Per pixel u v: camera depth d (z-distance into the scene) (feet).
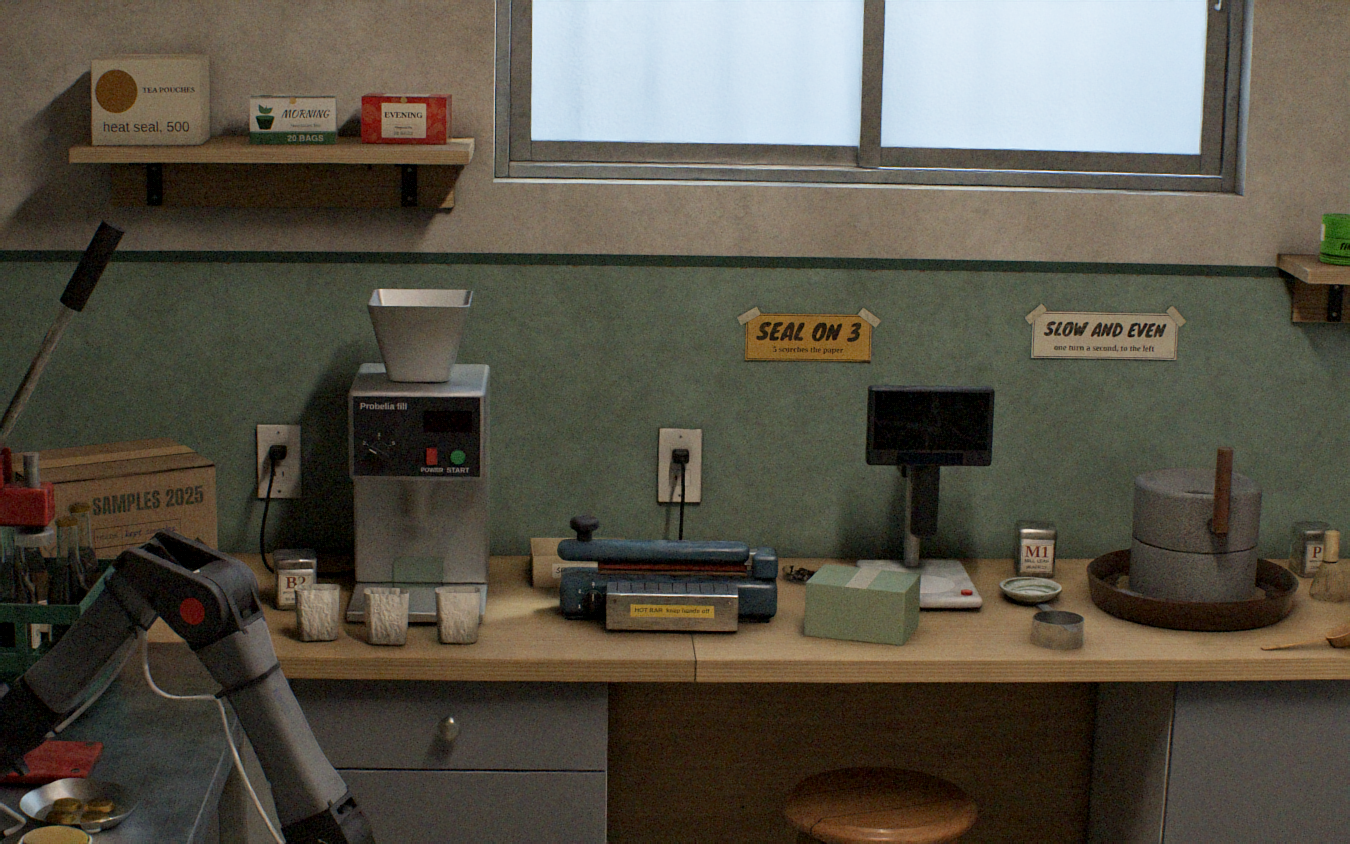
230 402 12.651
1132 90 12.785
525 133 12.760
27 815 8.644
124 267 12.466
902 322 12.732
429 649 11.248
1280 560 13.069
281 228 12.466
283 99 11.864
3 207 12.366
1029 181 12.801
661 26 12.710
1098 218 12.663
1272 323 12.831
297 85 12.308
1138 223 12.679
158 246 12.453
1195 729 11.525
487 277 12.573
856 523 12.961
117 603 7.633
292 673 11.119
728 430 12.815
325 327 12.589
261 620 7.690
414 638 11.409
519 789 11.421
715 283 12.639
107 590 7.649
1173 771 11.568
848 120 12.867
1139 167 12.838
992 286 12.713
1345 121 12.610
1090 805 13.289
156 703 10.080
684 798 13.156
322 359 12.625
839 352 12.745
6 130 12.279
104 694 10.170
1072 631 11.315
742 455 12.848
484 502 11.981
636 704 13.024
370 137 12.009
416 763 11.368
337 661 11.116
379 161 11.763
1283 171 12.654
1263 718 11.532
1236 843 11.670
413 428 11.607
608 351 12.690
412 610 11.603
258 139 11.894
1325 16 12.481
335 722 11.304
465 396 11.591
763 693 13.045
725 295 12.655
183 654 10.747
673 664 11.197
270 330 12.578
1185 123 12.837
